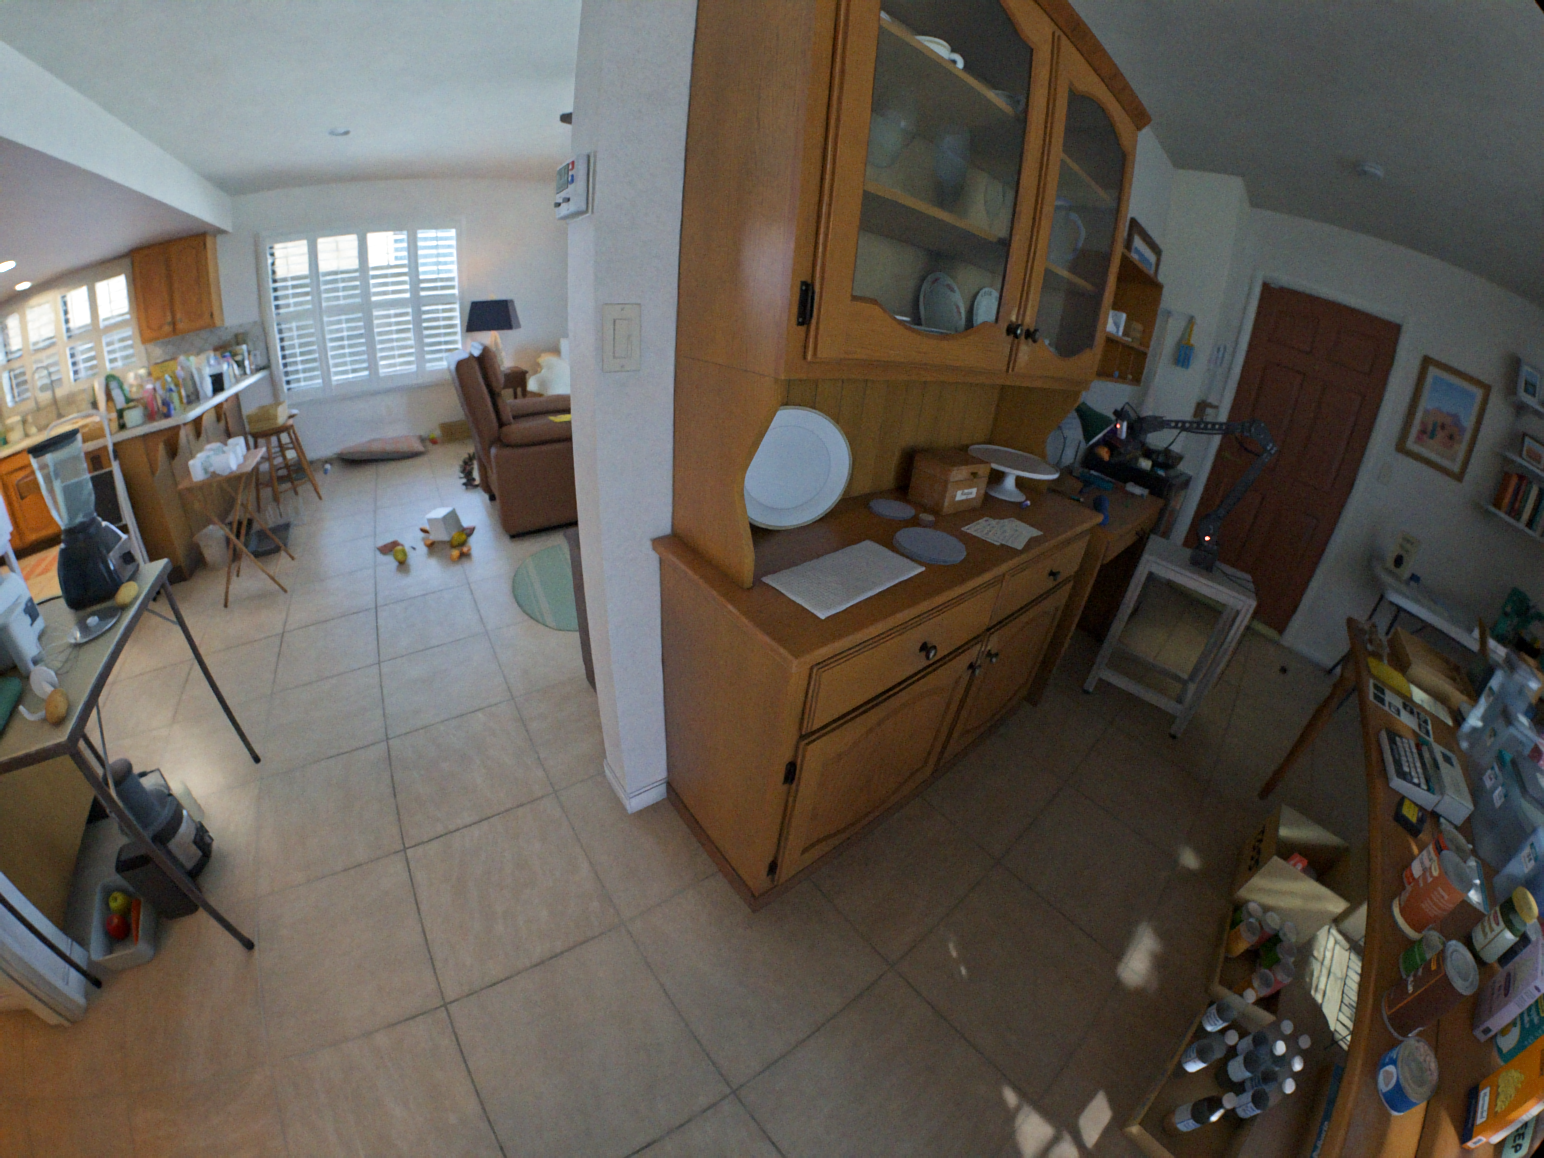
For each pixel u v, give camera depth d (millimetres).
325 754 1330
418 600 2142
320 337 3446
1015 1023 877
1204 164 1670
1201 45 859
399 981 834
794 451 1095
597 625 1116
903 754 1178
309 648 1747
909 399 1288
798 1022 901
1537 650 903
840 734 909
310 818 1126
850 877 1231
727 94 590
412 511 2990
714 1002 930
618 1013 884
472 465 3829
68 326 1908
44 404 1892
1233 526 2532
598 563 1001
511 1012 842
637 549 1014
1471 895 297
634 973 968
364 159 2569
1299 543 2207
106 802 483
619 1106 714
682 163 716
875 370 763
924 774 1361
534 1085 719
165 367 1890
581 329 812
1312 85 728
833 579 913
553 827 1279
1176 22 811
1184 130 1445
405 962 876
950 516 1261
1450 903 260
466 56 1499
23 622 456
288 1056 599
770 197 590
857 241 615
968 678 1220
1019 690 1639
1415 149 629
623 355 816
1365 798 1301
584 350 819
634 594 1057
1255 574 2467
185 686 1405
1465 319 1087
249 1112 456
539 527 2747
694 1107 730
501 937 987
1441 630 1257
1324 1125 407
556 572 2461
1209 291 1966
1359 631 1051
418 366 4117
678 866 1226
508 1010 844
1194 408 2248
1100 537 1516
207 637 1674
